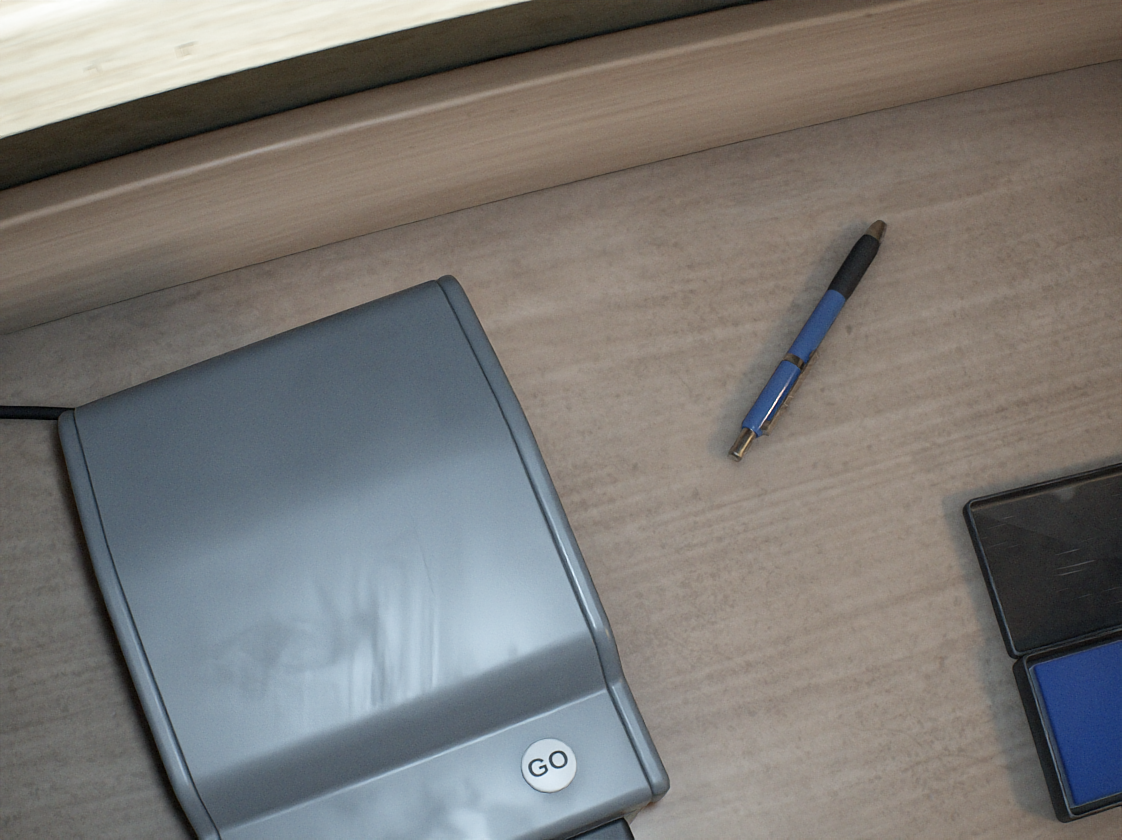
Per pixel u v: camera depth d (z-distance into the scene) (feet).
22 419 2.129
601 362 2.186
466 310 1.735
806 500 2.118
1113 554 2.090
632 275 2.239
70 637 2.014
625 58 2.031
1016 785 1.975
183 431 1.664
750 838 1.943
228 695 1.559
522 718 1.625
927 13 2.121
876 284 2.247
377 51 1.956
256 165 1.985
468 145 2.103
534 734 1.621
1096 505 2.116
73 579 2.044
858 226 2.282
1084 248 2.284
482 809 1.589
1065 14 2.229
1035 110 2.376
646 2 2.033
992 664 2.037
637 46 2.038
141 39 0.619
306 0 0.631
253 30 0.638
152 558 1.582
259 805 1.570
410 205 2.206
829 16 2.071
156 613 1.569
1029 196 2.315
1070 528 2.103
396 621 1.592
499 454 1.640
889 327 2.221
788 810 1.958
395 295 1.767
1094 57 2.386
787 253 2.261
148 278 2.161
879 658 2.037
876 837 1.946
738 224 2.277
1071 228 2.296
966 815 1.959
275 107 2.000
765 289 2.237
